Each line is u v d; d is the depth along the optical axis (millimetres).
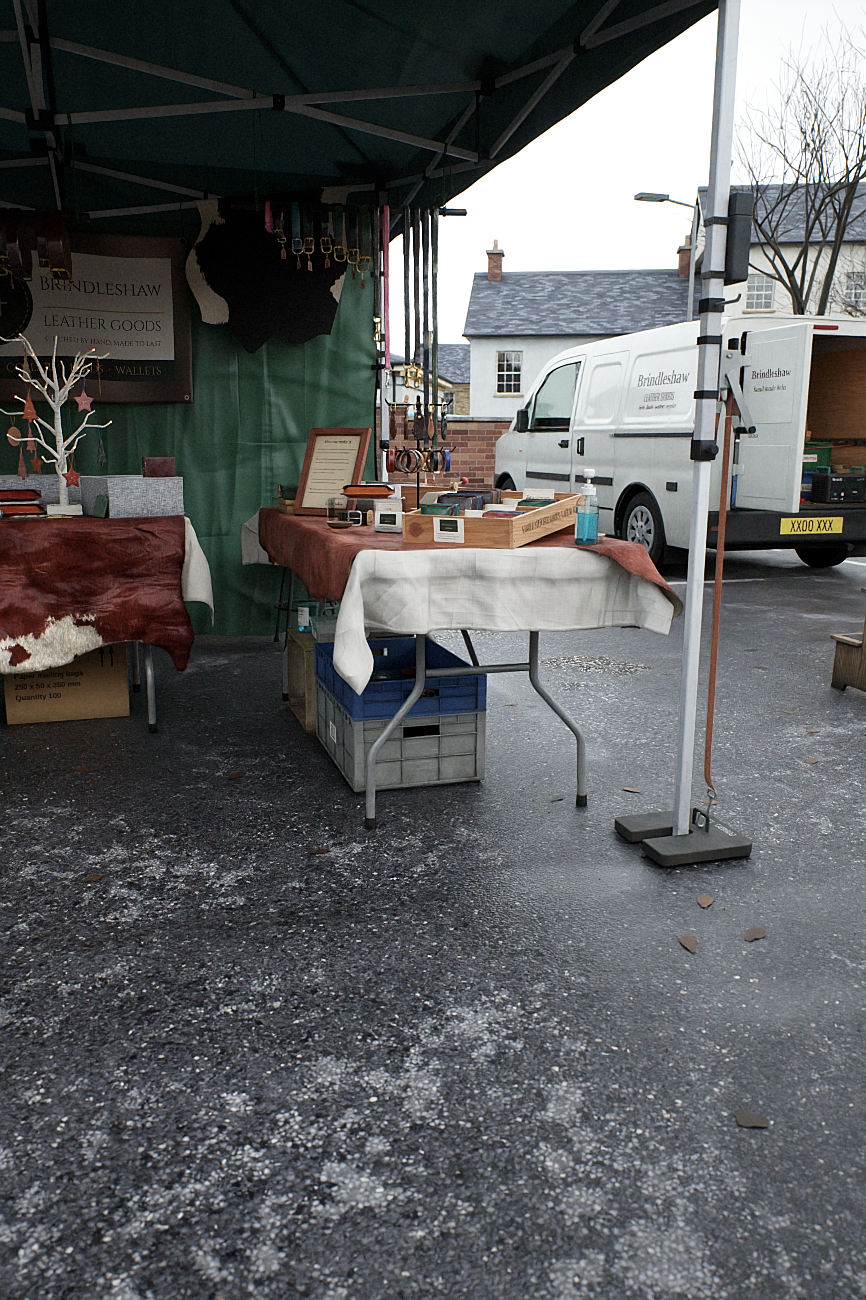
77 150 4424
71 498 3602
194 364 4759
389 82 3744
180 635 3364
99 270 4519
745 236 2214
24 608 3178
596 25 2683
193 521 4908
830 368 7981
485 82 3413
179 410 4792
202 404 4815
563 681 4246
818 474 7446
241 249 4649
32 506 3361
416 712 2885
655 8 2427
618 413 7893
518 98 3304
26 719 3583
